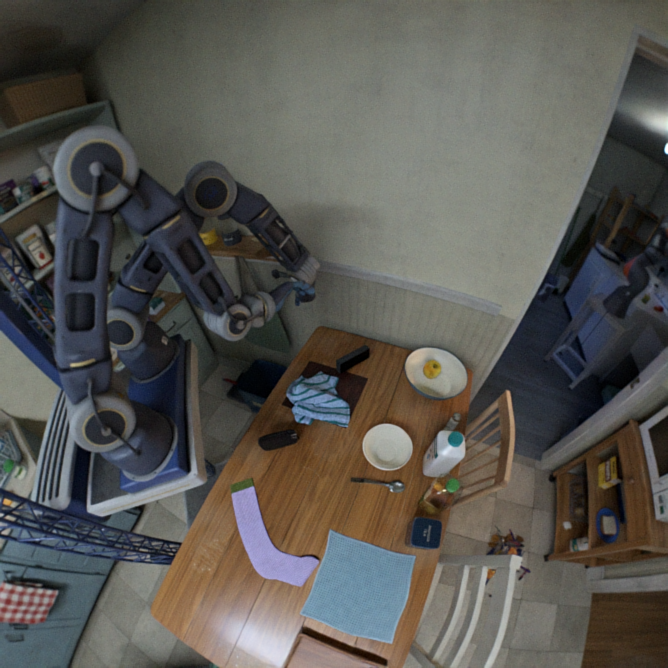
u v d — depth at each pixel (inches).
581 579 44.56
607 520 37.52
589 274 88.36
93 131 4.43
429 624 42.65
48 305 29.74
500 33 9.50
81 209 6.07
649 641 29.30
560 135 15.15
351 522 30.07
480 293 34.57
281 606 23.69
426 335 44.74
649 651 27.57
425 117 19.23
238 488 31.57
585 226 93.37
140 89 18.37
